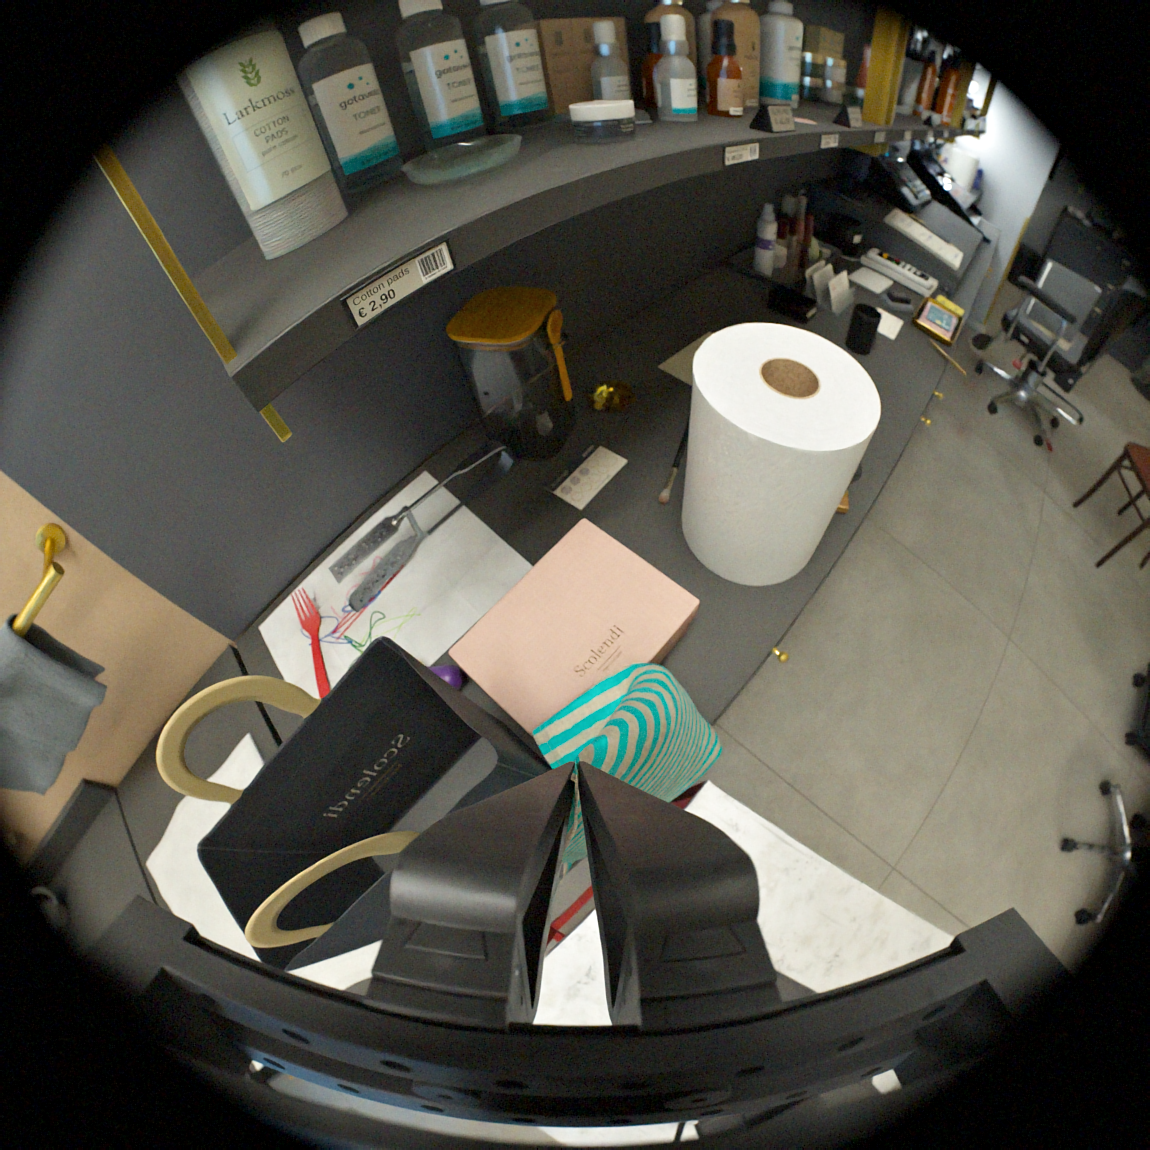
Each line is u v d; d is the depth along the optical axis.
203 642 0.485
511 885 0.058
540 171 0.195
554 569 0.431
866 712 1.199
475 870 0.060
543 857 0.079
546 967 0.376
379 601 0.511
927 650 1.247
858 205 0.747
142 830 0.386
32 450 0.198
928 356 0.620
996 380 1.789
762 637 0.445
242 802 0.206
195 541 0.396
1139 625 1.061
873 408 0.306
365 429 0.501
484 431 0.614
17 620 0.203
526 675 0.388
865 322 0.570
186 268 0.237
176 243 0.216
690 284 0.746
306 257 0.183
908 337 0.646
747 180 0.652
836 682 1.257
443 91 0.211
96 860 0.356
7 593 0.225
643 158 0.195
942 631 1.265
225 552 0.436
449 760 0.405
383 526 0.488
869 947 0.332
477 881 0.058
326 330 0.153
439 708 0.336
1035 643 1.167
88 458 0.250
